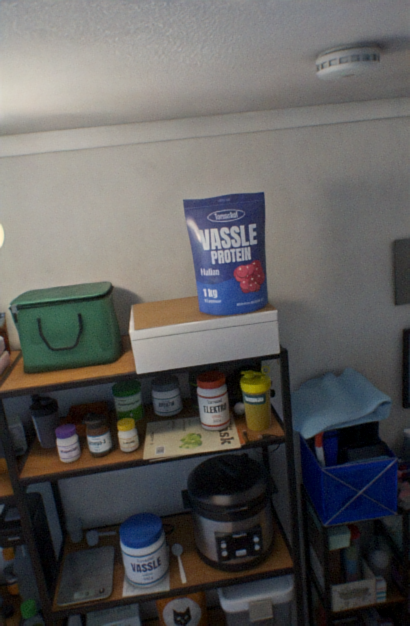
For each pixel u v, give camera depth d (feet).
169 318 4.310
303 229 5.415
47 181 4.953
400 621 6.352
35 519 5.133
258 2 1.848
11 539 4.979
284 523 6.404
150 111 4.219
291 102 4.614
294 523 4.871
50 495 5.872
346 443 5.809
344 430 5.974
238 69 2.956
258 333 4.254
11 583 5.737
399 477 5.974
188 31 2.108
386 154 5.315
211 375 4.818
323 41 2.521
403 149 5.324
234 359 4.298
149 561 4.896
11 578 5.719
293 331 5.716
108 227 5.145
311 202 5.348
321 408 5.175
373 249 5.578
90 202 5.058
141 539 4.857
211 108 4.436
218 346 4.240
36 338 4.434
